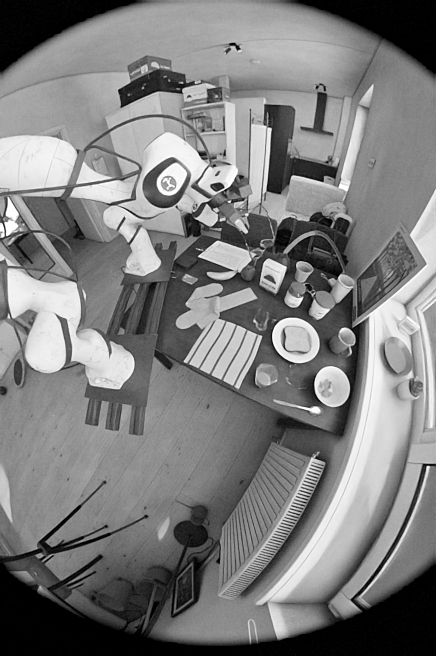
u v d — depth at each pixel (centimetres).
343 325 71.1
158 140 21.9
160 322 77.7
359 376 56.5
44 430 105.3
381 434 36.2
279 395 57.6
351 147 184.4
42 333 26.8
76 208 223.2
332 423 49.5
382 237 65.9
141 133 128.6
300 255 105.4
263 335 71.3
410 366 44.6
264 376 59.9
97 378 53.4
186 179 27.2
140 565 45.7
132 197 27.7
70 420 114.2
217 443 108.1
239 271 93.0
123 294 84.7
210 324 75.5
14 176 10.3
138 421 51.1
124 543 57.5
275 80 159.6
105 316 176.5
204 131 139.9
